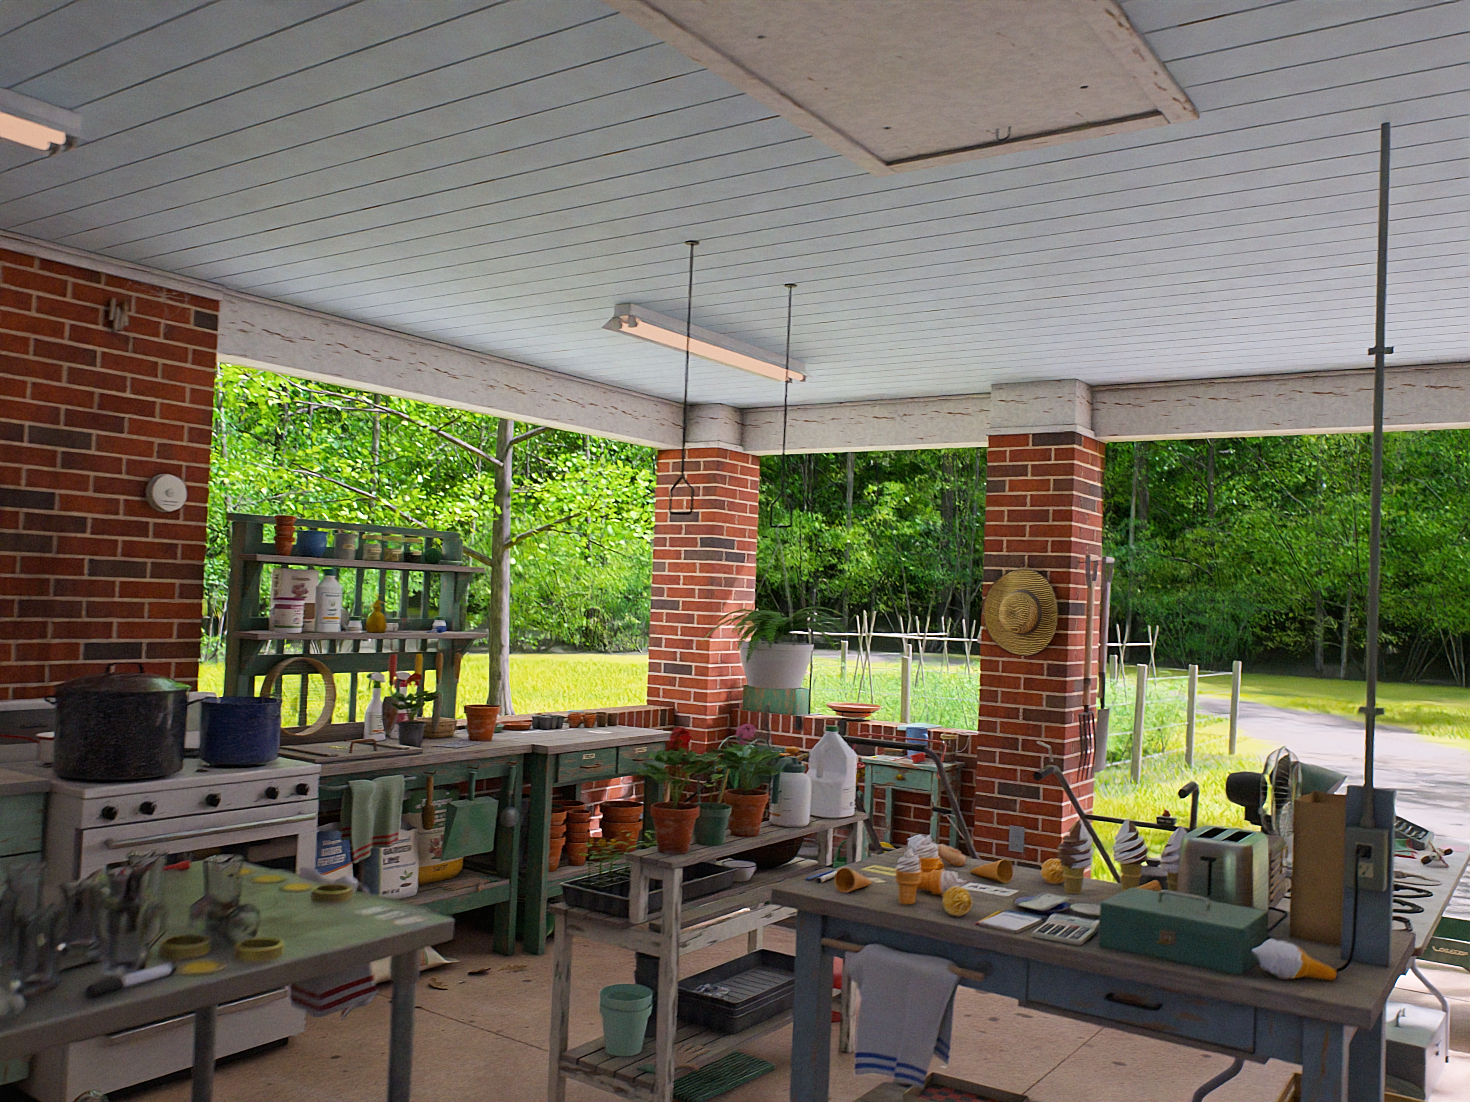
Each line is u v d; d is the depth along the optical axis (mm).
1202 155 2799
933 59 2346
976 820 5713
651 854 3342
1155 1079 3963
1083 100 2505
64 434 4025
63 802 3395
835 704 6584
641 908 3345
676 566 6788
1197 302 4116
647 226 3519
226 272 4258
